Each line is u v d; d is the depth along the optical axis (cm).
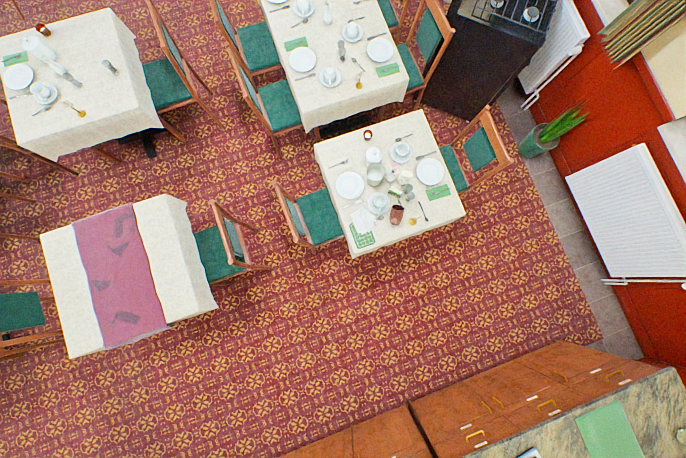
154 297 161.5
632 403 151.2
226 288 236.9
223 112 256.4
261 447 222.5
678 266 186.5
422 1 187.0
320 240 197.0
